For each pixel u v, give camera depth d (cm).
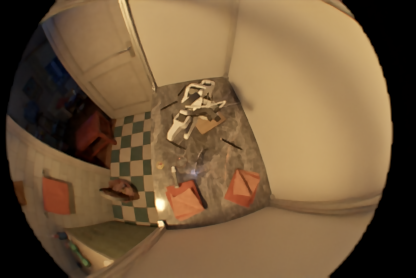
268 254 11.2
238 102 71.6
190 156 57.1
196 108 32.1
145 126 150.4
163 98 74.9
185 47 56.3
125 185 112.3
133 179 118.4
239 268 10.2
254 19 28.2
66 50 31.4
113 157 130.5
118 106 135.1
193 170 54.0
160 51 54.9
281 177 38.9
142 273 8.5
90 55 56.3
